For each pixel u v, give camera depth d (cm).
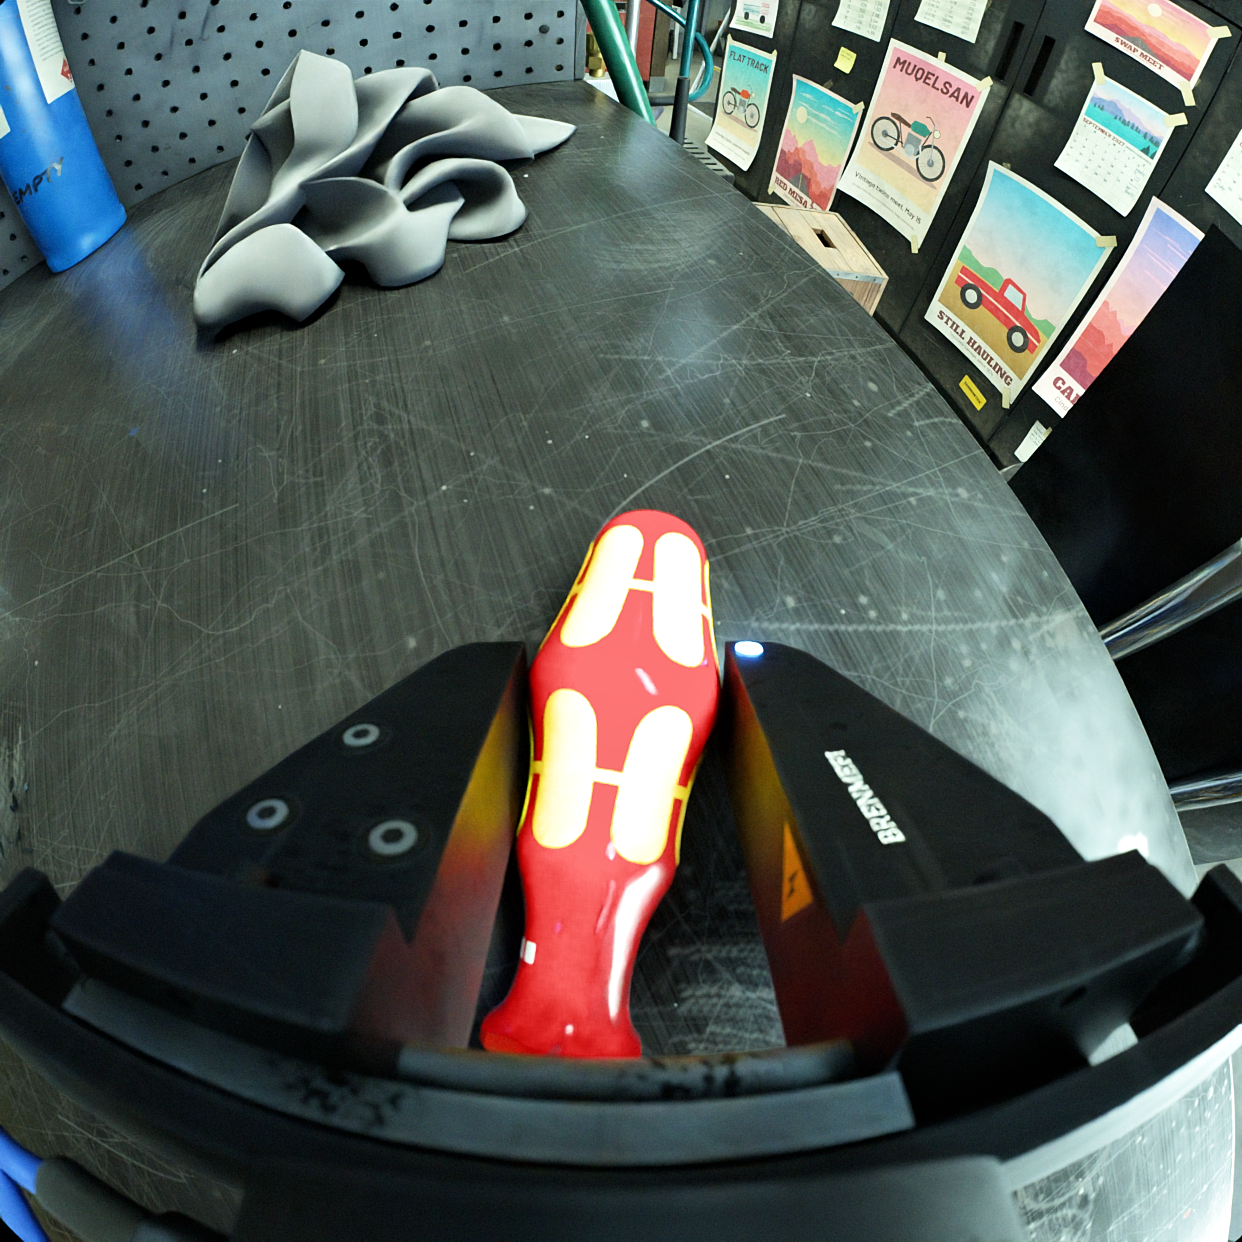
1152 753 13.2
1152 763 13.0
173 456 15.4
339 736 7.6
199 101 22.4
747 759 8.8
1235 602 15.9
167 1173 6.4
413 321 18.4
